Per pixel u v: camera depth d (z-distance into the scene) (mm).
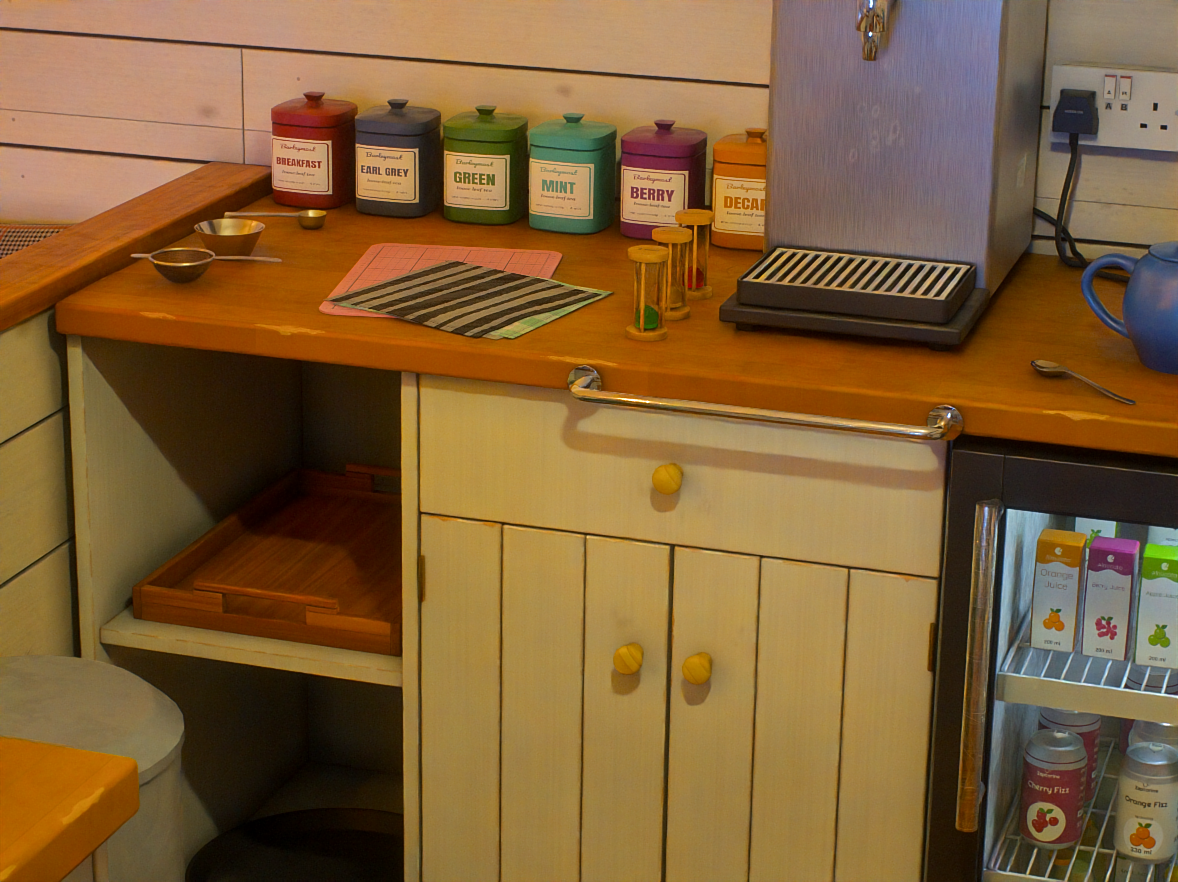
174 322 2812
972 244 2844
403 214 3226
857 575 2686
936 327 2706
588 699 2820
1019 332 2801
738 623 2741
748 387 2636
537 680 2832
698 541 2728
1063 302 2916
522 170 3218
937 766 2691
